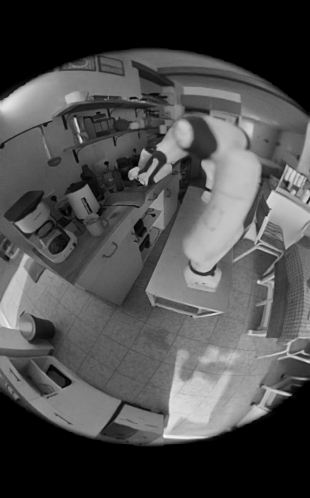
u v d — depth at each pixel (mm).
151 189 880
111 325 1132
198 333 1021
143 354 942
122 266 929
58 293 1347
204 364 804
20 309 1170
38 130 310
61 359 841
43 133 326
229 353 823
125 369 838
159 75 488
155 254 1589
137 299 1288
